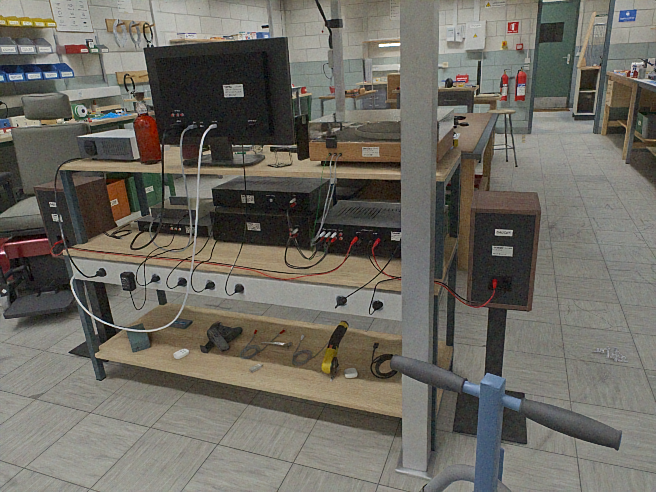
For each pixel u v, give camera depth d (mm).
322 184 1900
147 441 1813
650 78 5049
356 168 1573
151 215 2121
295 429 1830
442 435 1760
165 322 2367
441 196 1443
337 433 1798
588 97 9155
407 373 833
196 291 1687
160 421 1913
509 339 2318
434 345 1536
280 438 1790
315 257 1762
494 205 1506
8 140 3432
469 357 2199
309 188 1846
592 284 2801
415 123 1218
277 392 1838
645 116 5808
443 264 1544
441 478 917
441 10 7600
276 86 1628
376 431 1797
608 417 1799
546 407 710
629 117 5548
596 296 2665
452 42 7659
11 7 3992
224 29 6814
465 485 1552
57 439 1850
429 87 1177
